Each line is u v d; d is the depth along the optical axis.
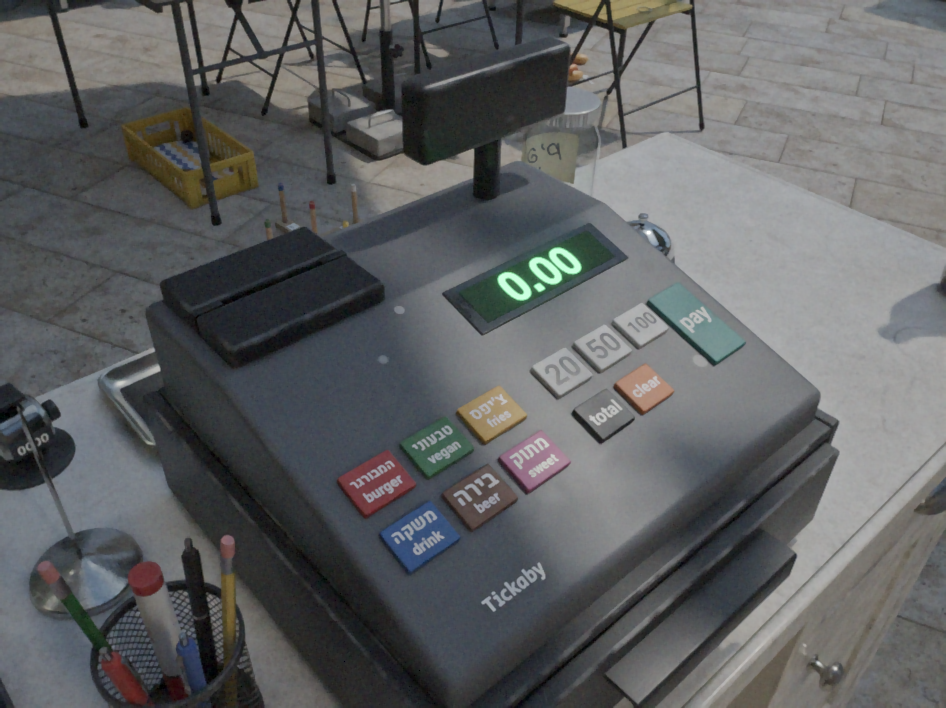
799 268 0.968
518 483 0.504
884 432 0.761
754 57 3.962
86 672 0.564
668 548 0.523
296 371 0.523
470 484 0.492
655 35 4.170
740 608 0.525
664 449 0.542
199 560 0.478
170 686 0.513
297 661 0.574
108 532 0.644
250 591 0.616
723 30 4.251
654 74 3.766
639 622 0.496
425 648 0.432
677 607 0.522
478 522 0.478
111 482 0.695
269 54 2.519
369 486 0.478
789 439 0.598
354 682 0.499
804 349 0.852
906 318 0.897
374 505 0.471
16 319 2.277
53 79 3.570
